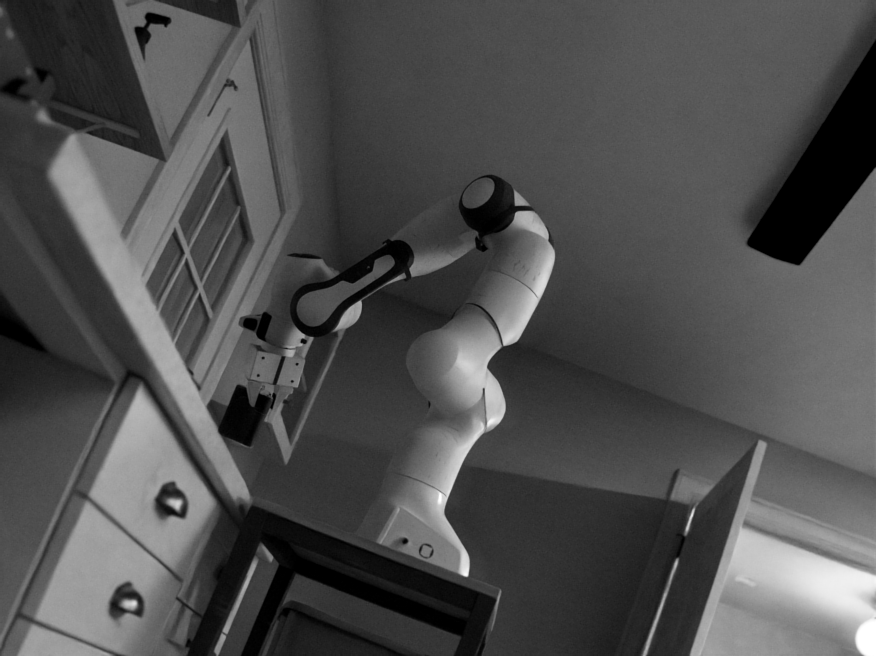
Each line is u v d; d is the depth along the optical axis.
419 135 3.886
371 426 5.083
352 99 3.829
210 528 1.748
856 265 3.574
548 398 5.164
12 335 1.271
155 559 1.541
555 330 4.961
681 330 4.496
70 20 1.613
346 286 2.205
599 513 5.000
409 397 5.135
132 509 1.316
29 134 0.773
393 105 3.769
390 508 1.885
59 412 1.171
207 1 2.009
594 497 5.023
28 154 0.768
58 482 1.146
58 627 1.190
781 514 5.016
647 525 4.991
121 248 0.942
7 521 1.130
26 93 1.053
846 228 3.410
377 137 4.005
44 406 1.172
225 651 4.722
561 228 4.112
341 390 5.131
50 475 1.148
